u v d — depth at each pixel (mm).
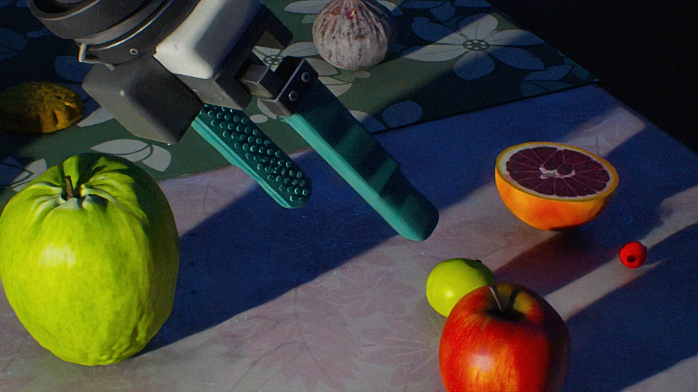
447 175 1105
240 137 805
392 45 1216
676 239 1043
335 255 1021
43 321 885
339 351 938
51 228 868
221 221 1052
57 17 685
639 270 1013
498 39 1275
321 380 916
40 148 1122
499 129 1159
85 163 901
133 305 883
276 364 927
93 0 676
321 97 716
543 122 1169
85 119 1157
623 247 1008
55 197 881
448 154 1128
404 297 984
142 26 689
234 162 815
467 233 1045
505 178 1024
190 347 939
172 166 1105
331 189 1087
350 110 1174
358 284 995
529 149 1055
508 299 875
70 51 1244
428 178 1101
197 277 998
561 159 1048
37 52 1241
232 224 1049
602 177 1034
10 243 881
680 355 941
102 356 903
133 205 879
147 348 938
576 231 1049
